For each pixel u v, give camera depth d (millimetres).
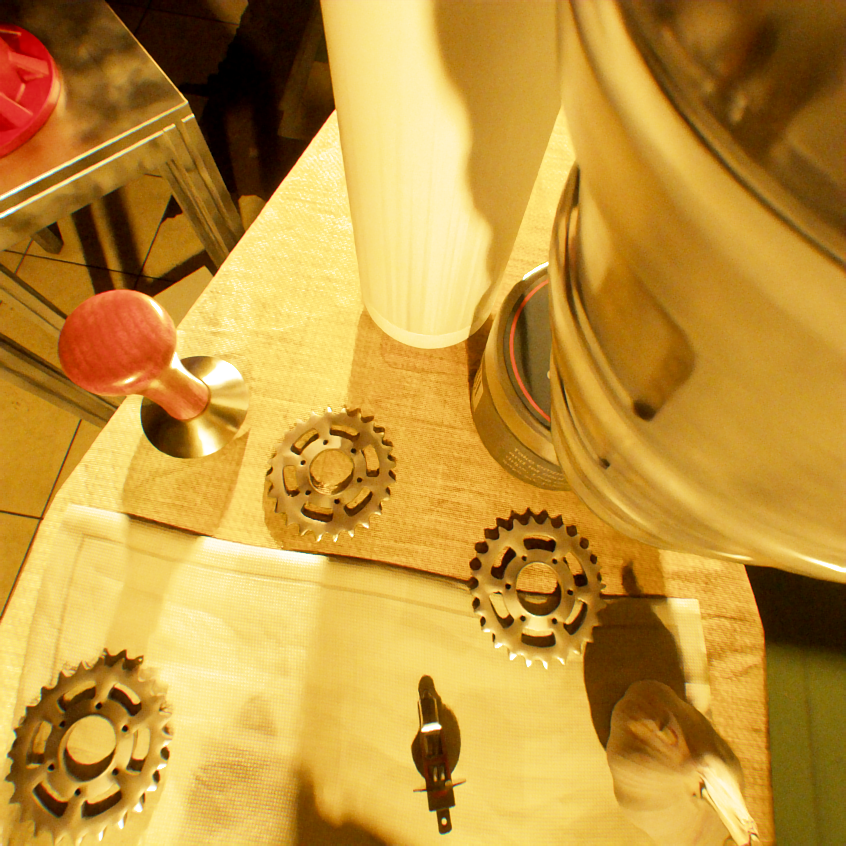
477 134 145
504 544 251
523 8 114
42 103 516
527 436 207
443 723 228
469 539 256
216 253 1087
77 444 1176
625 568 255
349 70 141
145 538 246
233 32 1633
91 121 525
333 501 254
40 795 211
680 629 246
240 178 1453
